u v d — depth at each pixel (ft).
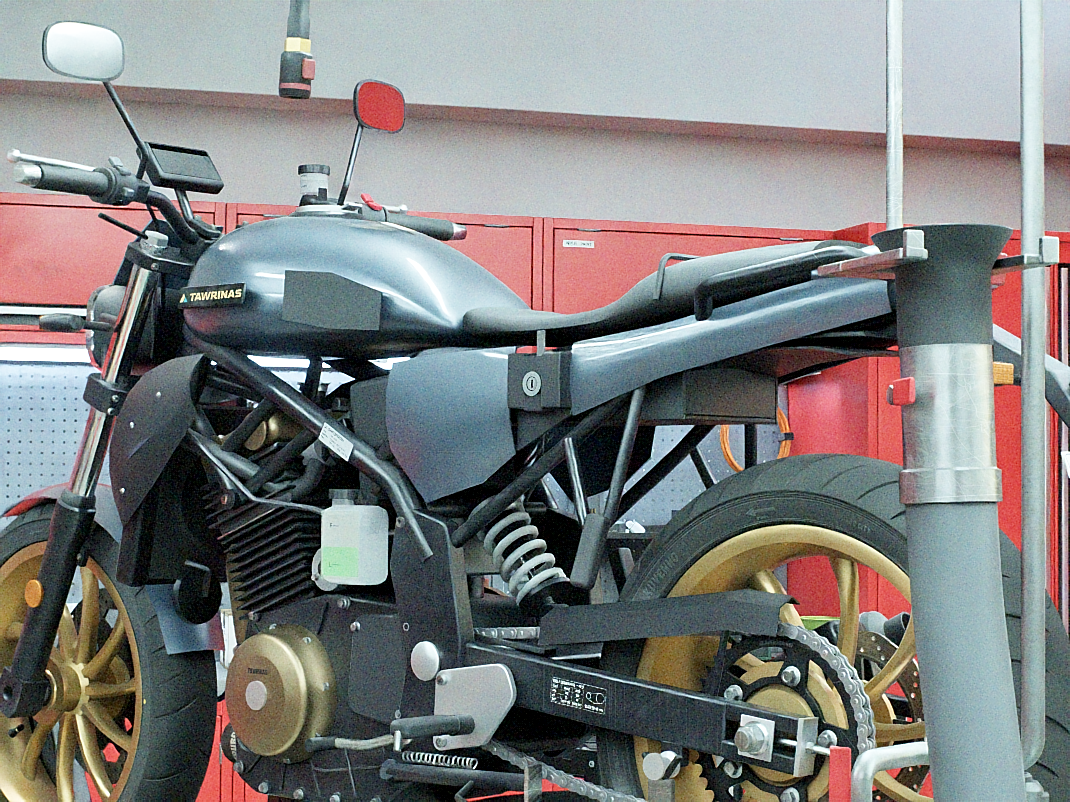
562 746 9.205
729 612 7.831
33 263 15.644
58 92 16.497
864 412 16.979
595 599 9.285
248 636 9.593
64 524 10.470
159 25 16.311
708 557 8.120
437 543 8.727
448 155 17.606
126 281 10.590
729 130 18.036
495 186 17.717
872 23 18.110
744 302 7.885
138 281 10.186
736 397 8.357
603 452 9.374
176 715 10.336
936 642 5.154
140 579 9.956
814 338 7.785
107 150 16.779
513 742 8.982
